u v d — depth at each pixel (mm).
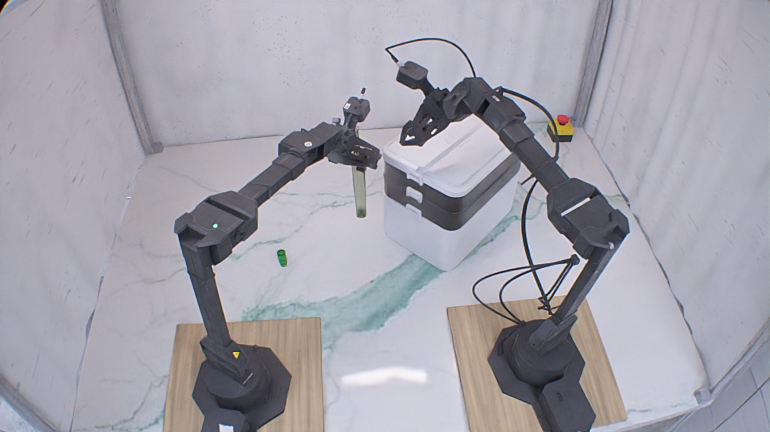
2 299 754
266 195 835
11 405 699
